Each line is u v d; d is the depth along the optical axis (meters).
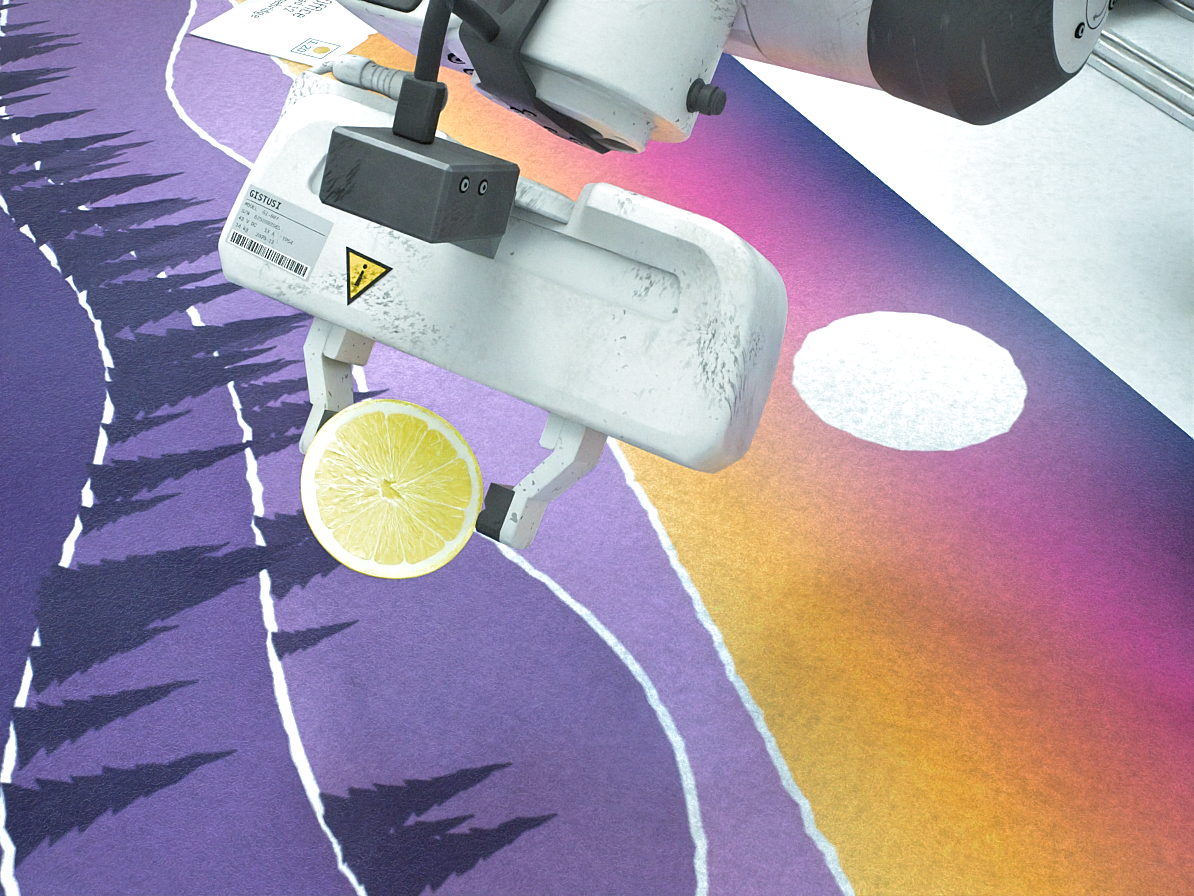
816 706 0.583
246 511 0.668
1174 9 1.085
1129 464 0.694
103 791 0.551
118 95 0.975
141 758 0.562
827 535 0.657
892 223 0.855
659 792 0.551
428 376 0.744
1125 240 0.849
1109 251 0.840
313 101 0.521
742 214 0.862
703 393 0.460
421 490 0.498
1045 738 0.571
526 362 0.483
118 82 0.990
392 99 0.526
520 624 0.616
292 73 0.999
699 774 0.558
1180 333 0.780
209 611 0.621
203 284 0.806
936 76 0.509
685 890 0.519
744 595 0.629
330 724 0.575
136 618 0.618
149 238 0.842
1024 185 0.895
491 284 0.490
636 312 0.475
